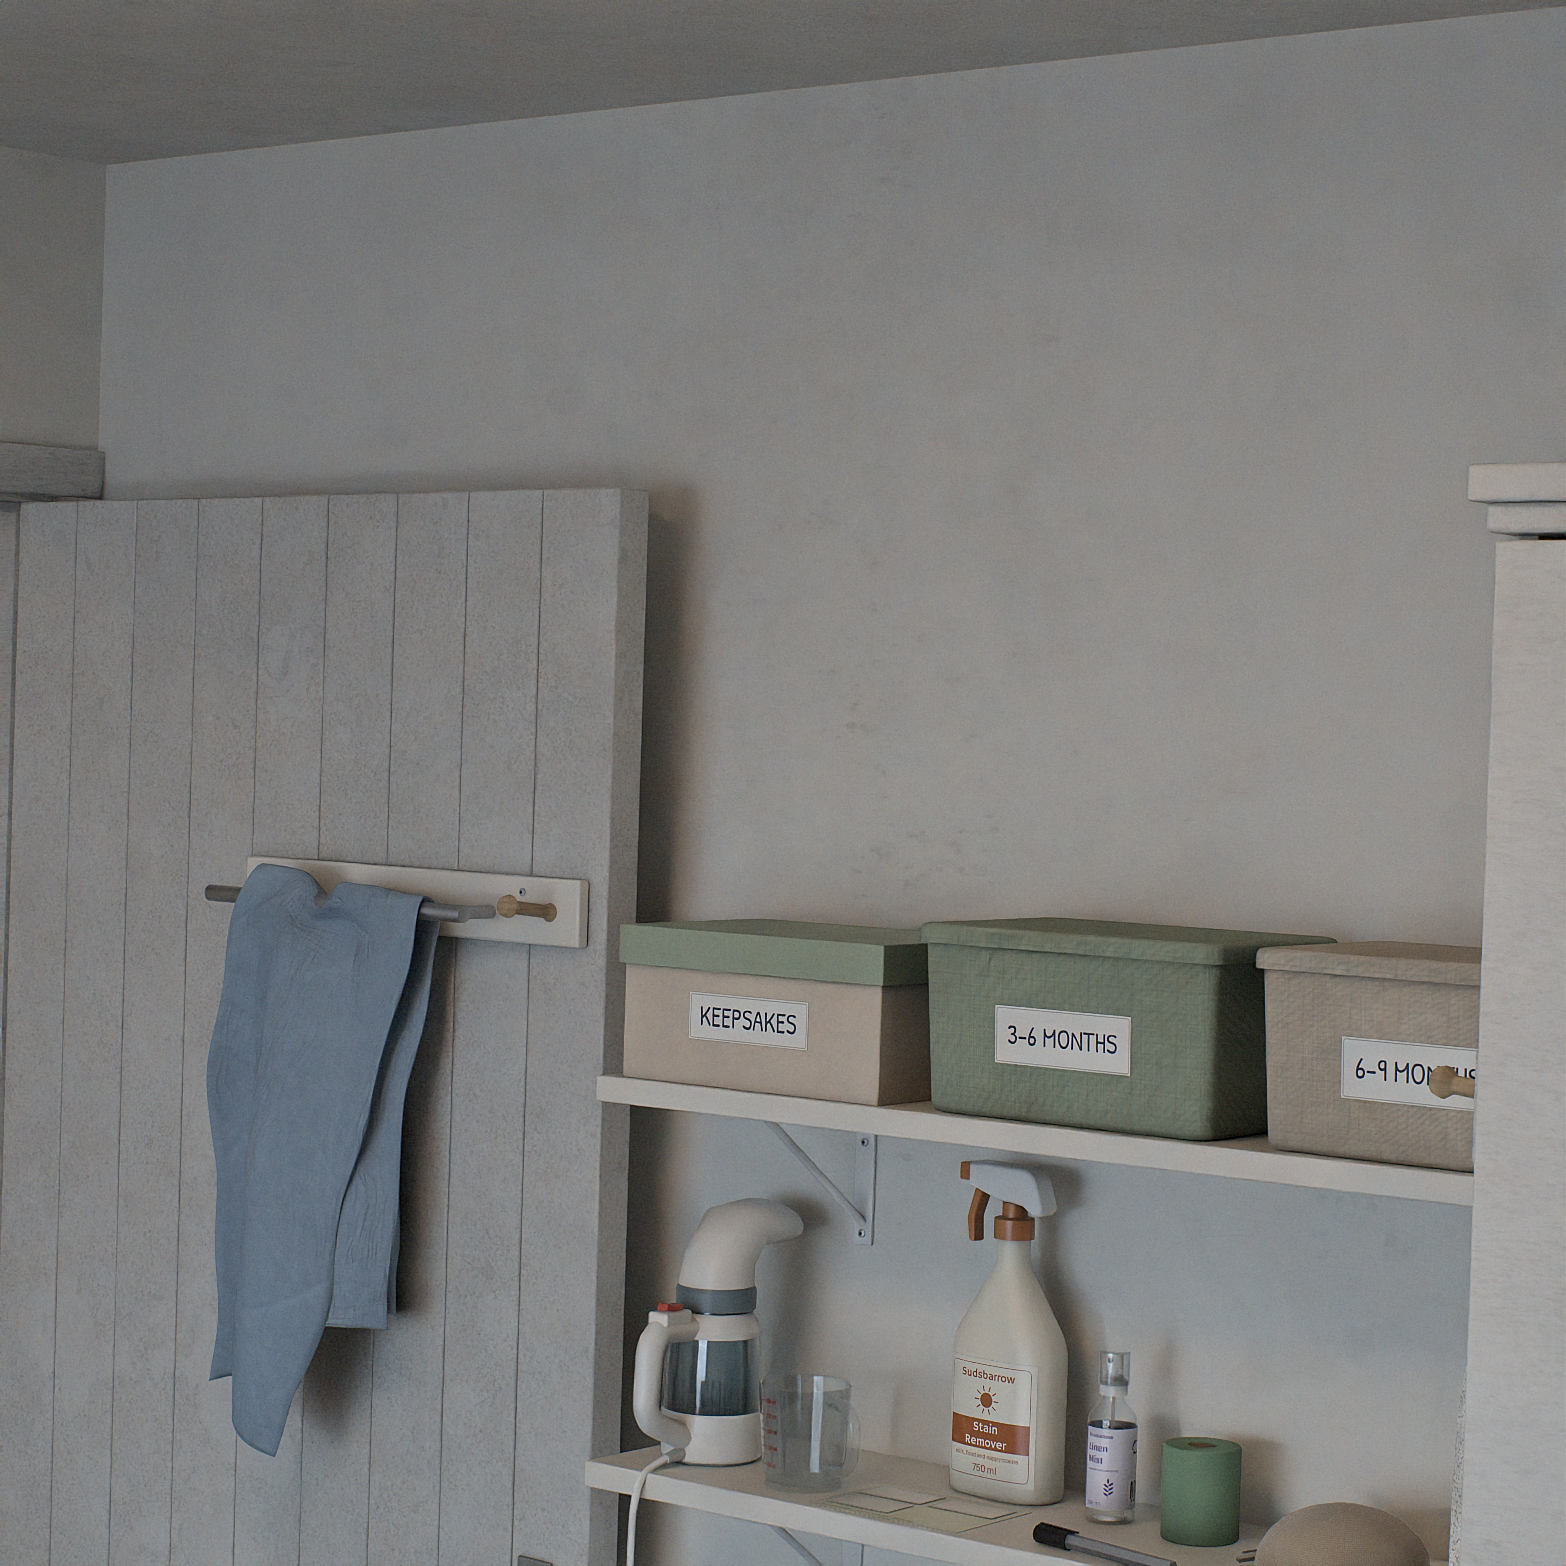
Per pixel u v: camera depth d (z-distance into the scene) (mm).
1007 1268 2942
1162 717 2938
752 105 3212
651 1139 3282
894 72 3085
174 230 3695
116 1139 3577
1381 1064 2577
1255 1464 2879
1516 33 2739
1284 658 2866
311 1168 3238
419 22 2925
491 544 3234
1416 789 2791
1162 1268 2935
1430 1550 2780
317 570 3386
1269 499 2875
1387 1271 2805
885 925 3115
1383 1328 2807
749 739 3211
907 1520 2850
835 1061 2885
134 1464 3557
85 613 3614
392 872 3296
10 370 3673
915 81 3098
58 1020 3639
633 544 3147
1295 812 2859
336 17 2914
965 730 3062
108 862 3587
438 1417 3273
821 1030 2894
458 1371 3256
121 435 3745
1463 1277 2763
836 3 2795
